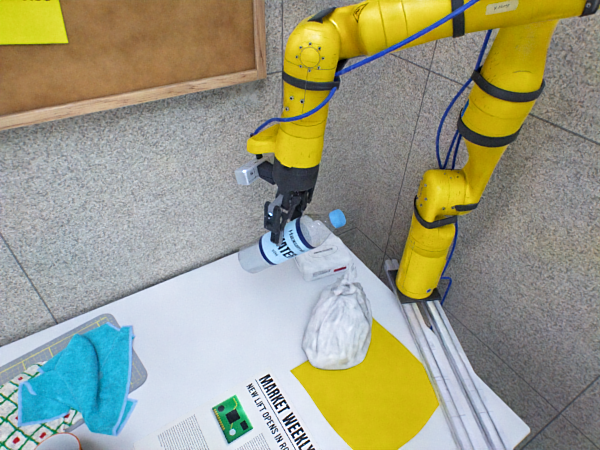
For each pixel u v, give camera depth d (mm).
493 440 702
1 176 668
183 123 796
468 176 746
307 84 514
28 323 861
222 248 1063
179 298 952
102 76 653
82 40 610
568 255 762
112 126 722
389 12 467
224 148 884
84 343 811
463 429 720
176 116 779
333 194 1197
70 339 854
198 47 713
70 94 642
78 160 723
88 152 725
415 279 895
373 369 829
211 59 738
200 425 727
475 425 750
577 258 749
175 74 717
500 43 544
